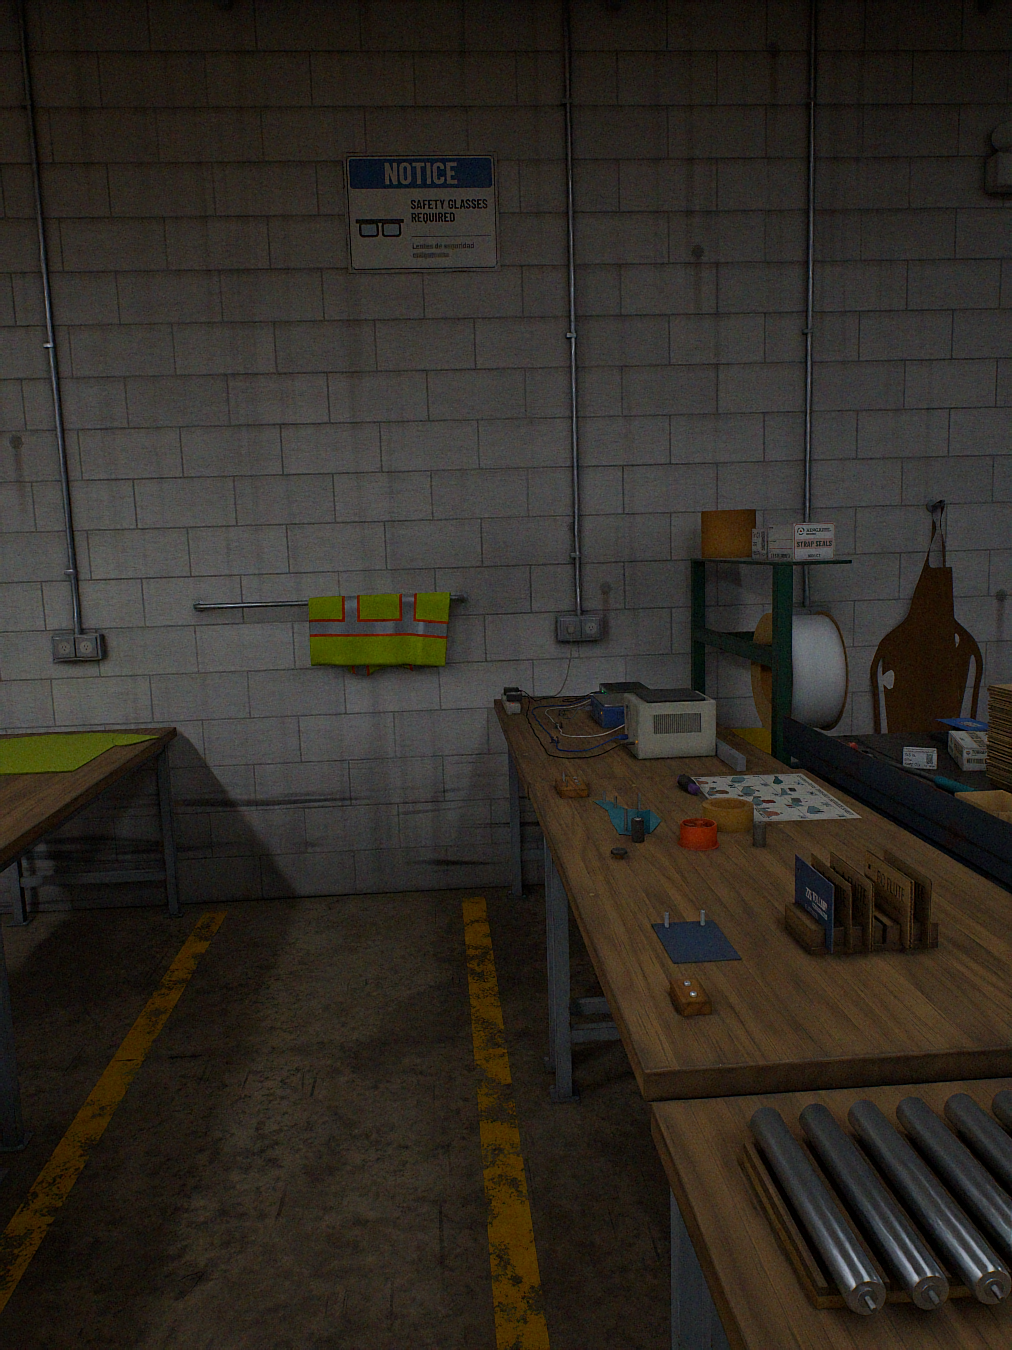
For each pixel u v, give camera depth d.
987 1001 1.298
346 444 3.958
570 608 4.113
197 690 4.054
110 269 3.805
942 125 3.943
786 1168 0.937
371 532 4.013
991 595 4.230
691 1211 0.946
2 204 3.747
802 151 3.920
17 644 3.979
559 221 3.894
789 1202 0.931
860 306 4.021
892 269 4.009
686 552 4.113
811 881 1.503
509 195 3.868
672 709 2.861
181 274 3.826
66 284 3.802
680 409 4.029
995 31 3.906
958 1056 1.180
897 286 4.020
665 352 3.993
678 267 3.950
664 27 3.820
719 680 4.200
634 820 2.019
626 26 3.810
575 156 3.864
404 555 4.035
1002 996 1.310
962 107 3.938
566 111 3.820
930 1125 0.990
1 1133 2.479
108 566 3.961
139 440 3.901
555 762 2.877
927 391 4.088
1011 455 4.150
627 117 3.857
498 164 3.849
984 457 4.143
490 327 3.933
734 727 4.233
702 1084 1.162
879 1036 1.217
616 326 3.965
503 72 3.803
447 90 3.798
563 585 4.097
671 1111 1.106
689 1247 1.236
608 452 4.033
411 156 3.819
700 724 2.878
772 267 3.975
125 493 3.926
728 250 3.954
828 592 4.179
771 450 4.078
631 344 3.979
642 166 3.886
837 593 4.182
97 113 3.725
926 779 2.433
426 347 3.926
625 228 3.915
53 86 3.702
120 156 3.752
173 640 4.019
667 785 2.489
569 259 3.898
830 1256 0.826
